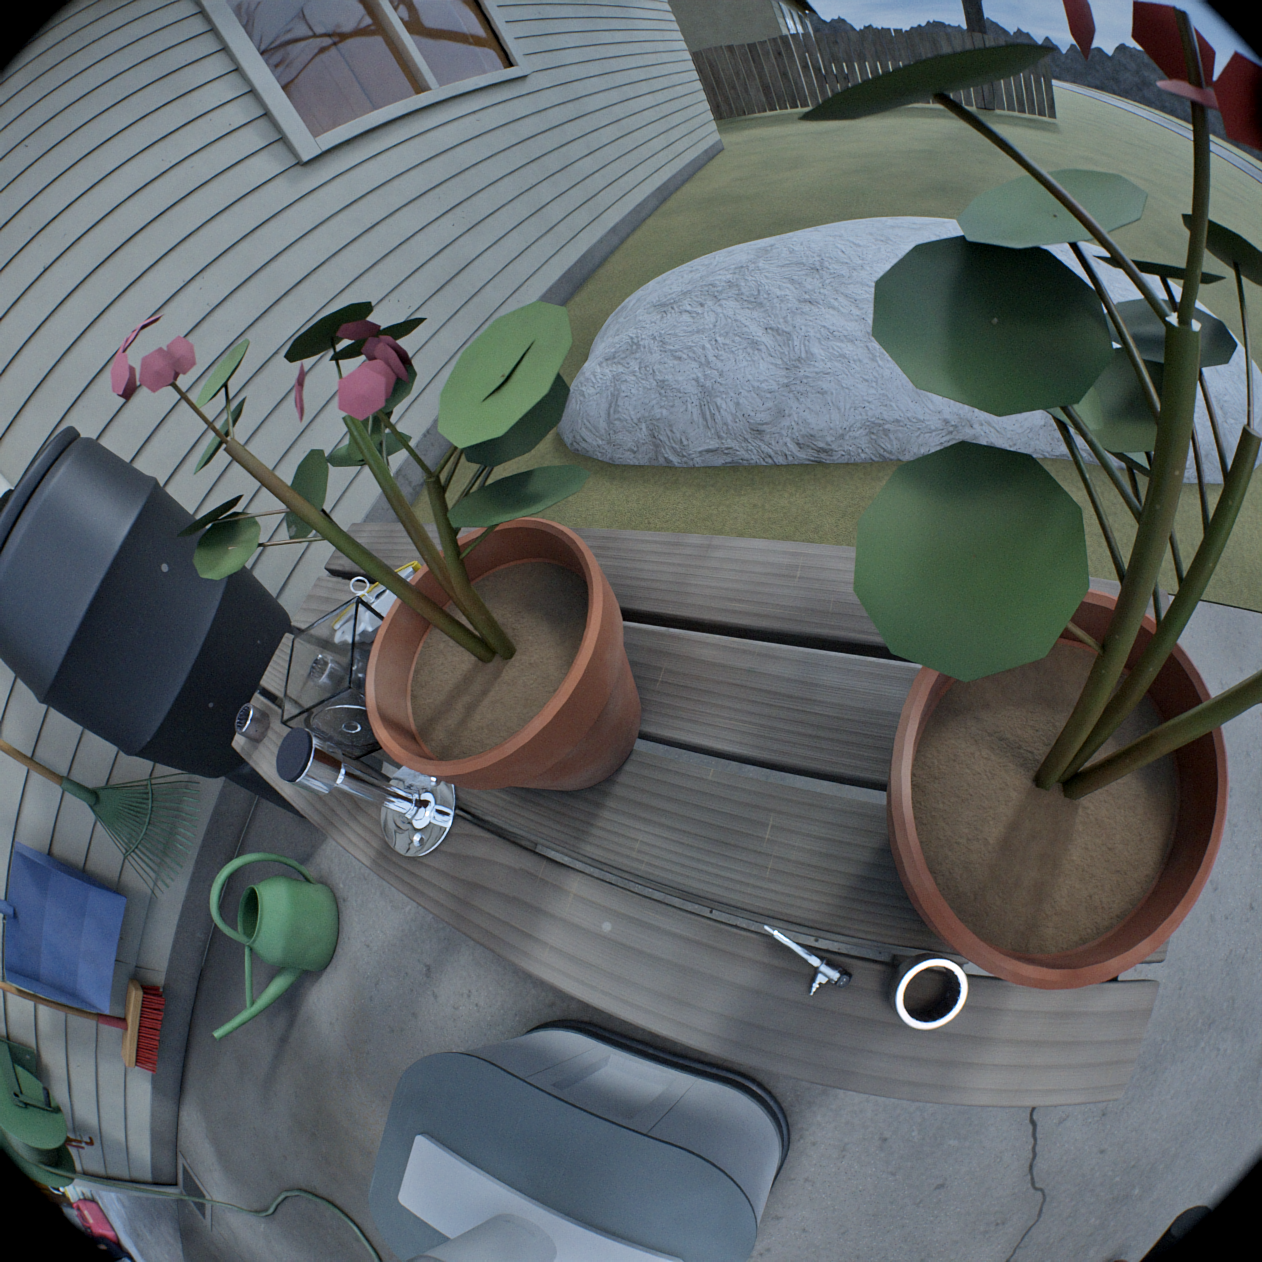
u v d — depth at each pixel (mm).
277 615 890
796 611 300
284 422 1159
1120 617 70
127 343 90
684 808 261
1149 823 103
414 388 1544
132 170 472
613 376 1286
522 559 271
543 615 245
